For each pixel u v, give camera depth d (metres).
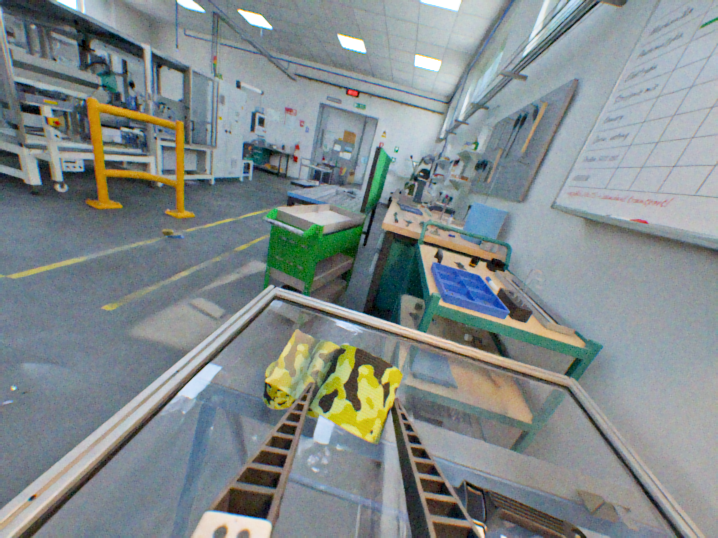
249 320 0.570
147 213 2.981
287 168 8.981
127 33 7.542
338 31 5.475
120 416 0.325
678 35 0.807
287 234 1.578
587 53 1.306
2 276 1.525
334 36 5.761
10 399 0.972
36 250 1.834
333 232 1.657
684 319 0.593
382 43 5.466
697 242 0.540
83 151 2.937
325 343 0.217
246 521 0.089
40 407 0.975
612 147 0.946
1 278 1.510
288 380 0.218
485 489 0.353
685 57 0.763
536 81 1.845
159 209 3.196
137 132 4.001
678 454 0.534
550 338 0.730
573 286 0.952
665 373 0.598
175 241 2.520
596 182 0.974
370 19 4.689
